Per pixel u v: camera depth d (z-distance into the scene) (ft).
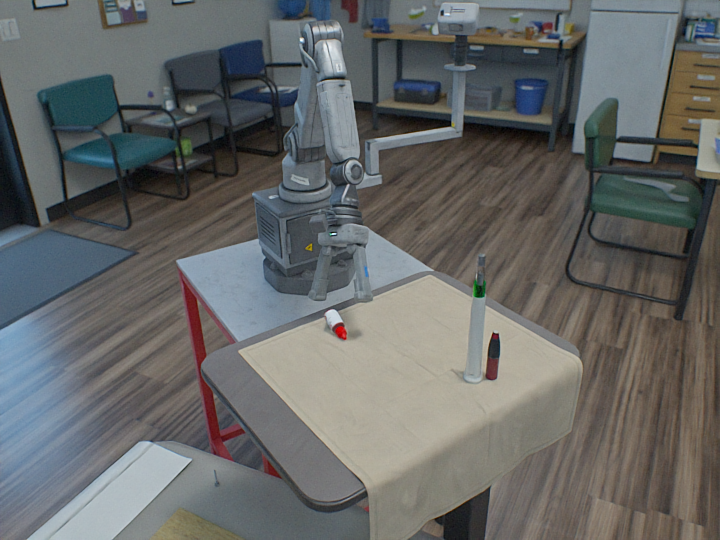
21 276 10.880
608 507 6.224
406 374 3.210
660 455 6.835
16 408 7.759
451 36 16.554
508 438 3.077
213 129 17.186
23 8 11.635
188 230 12.571
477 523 4.409
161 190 14.680
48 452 7.065
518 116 16.977
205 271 5.207
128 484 4.143
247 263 5.322
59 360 8.666
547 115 17.026
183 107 15.982
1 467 6.860
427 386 3.119
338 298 4.768
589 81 15.309
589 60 15.103
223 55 16.429
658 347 8.654
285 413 2.965
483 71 18.696
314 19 18.342
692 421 7.304
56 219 13.218
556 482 6.537
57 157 12.973
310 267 4.845
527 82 17.382
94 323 9.514
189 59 15.324
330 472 2.627
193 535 3.774
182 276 5.363
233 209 13.520
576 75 17.497
